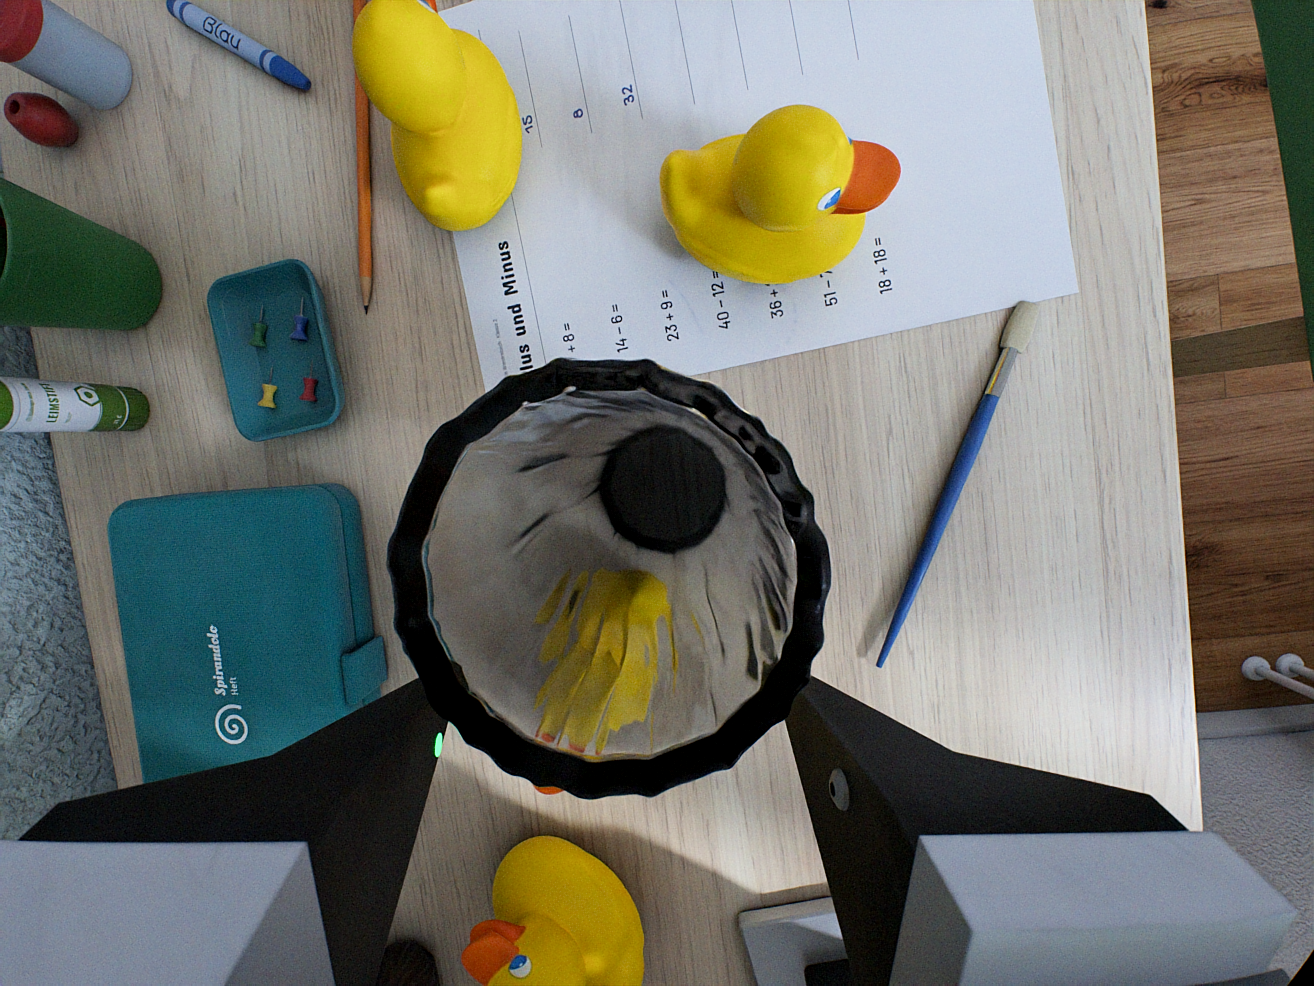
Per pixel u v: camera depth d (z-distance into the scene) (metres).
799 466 0.294
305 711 0.294
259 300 0.316
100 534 0.345
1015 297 0.275
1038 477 0.281
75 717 0.356
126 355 0.334
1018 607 0.286
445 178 0.257
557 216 0.298
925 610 0.292
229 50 0.308
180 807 0.074
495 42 0.295
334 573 0.294
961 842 0.069
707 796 0.313
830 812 0.098
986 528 0.285
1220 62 0.860
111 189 0.327
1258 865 0.646
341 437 0.322
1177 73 0.868
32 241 0.255
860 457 0.290
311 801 0.076
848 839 0.090
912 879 0.071
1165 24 0.865
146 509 0.296
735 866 0.314
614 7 0.287
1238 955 0.062
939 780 0.082
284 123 0.312
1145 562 0.278
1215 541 0.910
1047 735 0.289
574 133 0.294
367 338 0.316
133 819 0.073
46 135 0.310
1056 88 0.267
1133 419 0.274
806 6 0.277
